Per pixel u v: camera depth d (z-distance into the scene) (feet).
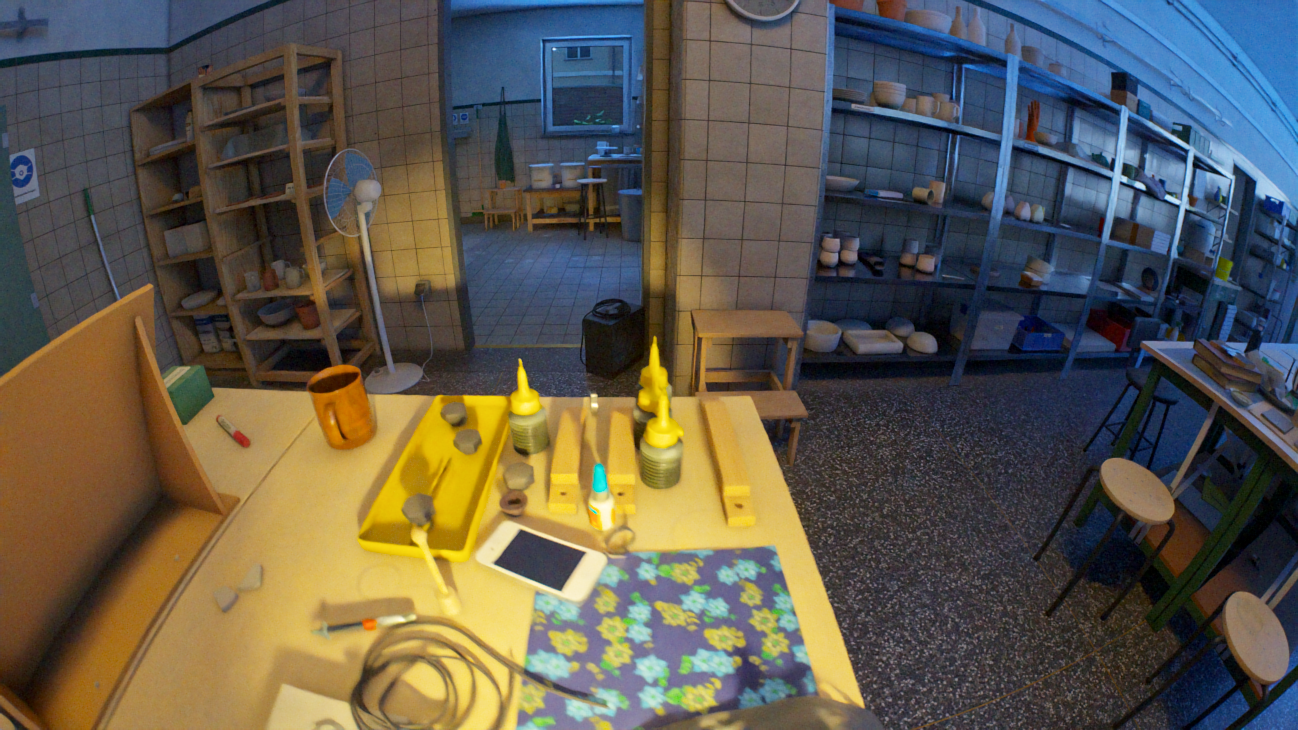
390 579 1.344
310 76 6.190
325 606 1.197
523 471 1.776
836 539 4.691
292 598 1.193
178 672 0.799
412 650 1.121
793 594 1.350
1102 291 7.123
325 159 6.899
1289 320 6.814
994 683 2.825
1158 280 7.061
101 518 0.978
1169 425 5.812
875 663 3.298
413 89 6.523
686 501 1.755
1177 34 5.049
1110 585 3.336
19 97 2.180
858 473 5.650
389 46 6.142
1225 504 2.965
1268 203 6.171
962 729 2.528
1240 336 8.724
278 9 5.498
